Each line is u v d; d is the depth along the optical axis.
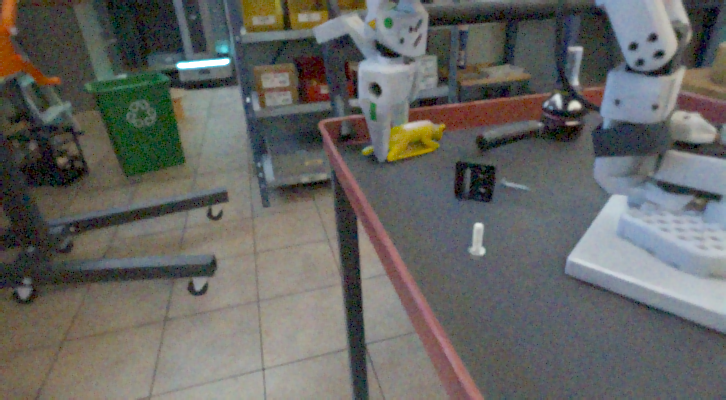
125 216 1.768
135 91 2.267
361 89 0.388
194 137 2.994
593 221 0.334
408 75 0.390
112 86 2.421
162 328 1.361
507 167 0.429
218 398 1.127
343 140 0.503
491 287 0.269
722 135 0.256
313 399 1.115
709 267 0.243
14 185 1.426
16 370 1.231
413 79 0.412
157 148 2.449
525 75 2.121
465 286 0.271
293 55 2.155
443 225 0.337
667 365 0.212
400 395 1.116
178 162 2.554
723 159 0.253
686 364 0.212
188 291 1.475
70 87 3.616
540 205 0.359
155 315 1.415
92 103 3.715
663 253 0.260
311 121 2.333
